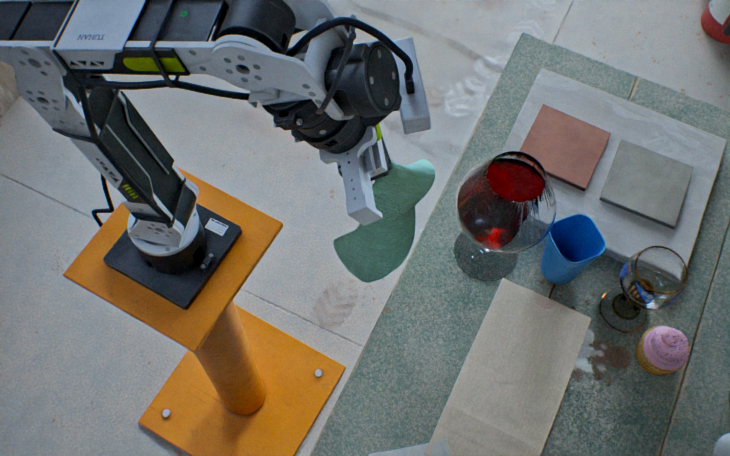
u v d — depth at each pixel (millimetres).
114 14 652
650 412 973
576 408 973
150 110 2232
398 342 1005
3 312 1944
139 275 1057
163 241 988
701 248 1080
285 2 619
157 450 1804
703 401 982
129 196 890
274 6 610
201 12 630
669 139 1139
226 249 1079
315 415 1839
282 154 2178
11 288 1974
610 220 1075
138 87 654
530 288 1045
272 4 609
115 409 1843
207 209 1106
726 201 1115
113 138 803
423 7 2438
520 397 972
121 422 1830
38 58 669
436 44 2373
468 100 2281
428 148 2202
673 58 2375
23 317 1940
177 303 1042
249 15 600
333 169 2161
